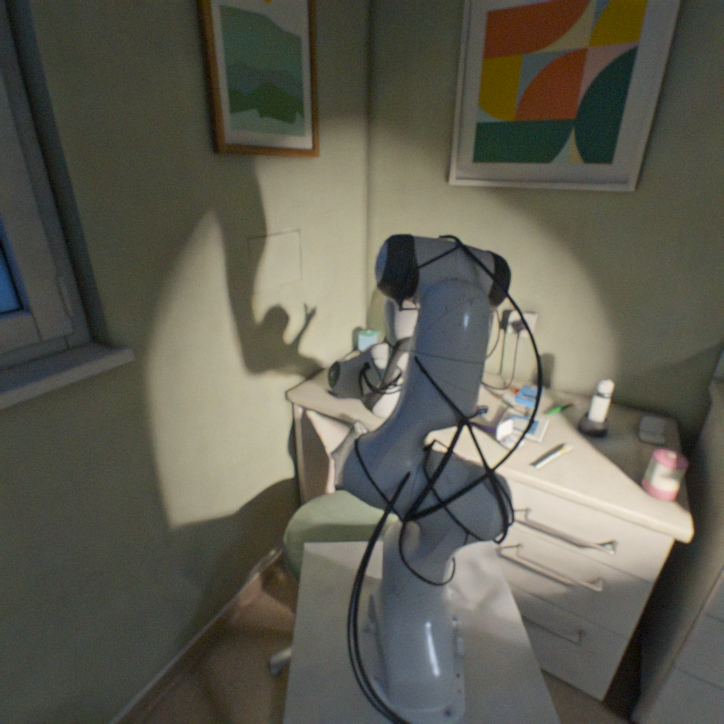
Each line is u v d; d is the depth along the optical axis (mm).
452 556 612
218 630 1382
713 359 1177
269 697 1215
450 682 621
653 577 956
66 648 934
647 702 1070
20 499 788
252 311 1204
